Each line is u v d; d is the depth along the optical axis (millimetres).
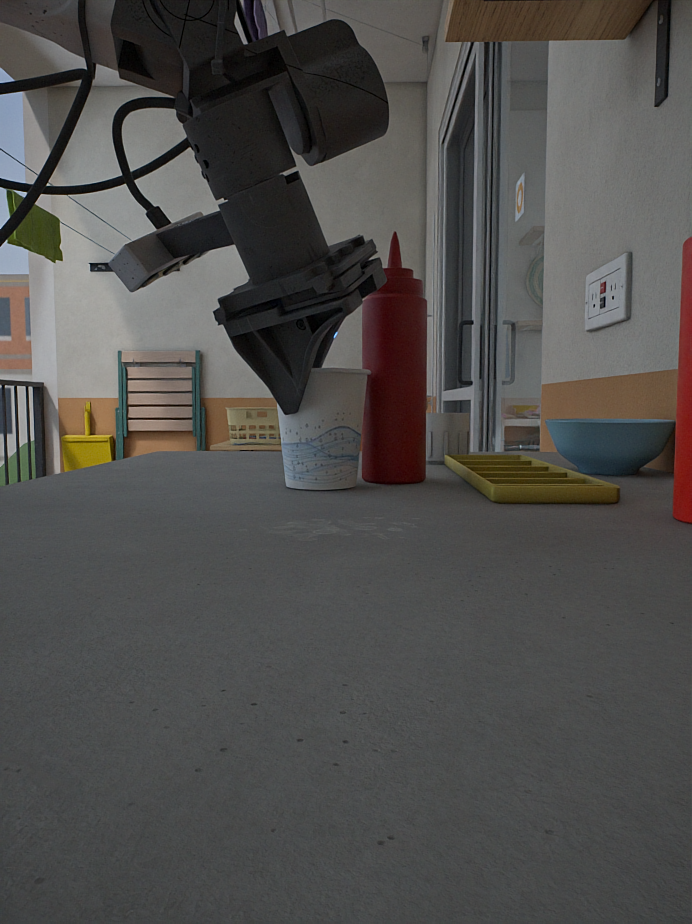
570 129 1012
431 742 136
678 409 390
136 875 97
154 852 102
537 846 104
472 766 127
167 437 3578
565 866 99
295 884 95
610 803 115
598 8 724
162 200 3482
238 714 148
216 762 128
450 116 2656
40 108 3465
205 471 682
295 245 435
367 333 570
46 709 150
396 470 566
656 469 710
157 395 3536
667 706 152
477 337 2040
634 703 153
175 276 3511
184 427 3542
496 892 94
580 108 965
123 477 626
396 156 3434
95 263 3490
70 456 3559
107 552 309
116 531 360
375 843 104
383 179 3444
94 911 90
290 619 213
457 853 102
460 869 99
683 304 384
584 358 945
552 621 211
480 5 719
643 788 119
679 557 299
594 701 154
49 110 3462
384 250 3472
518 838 106
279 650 186
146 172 513
